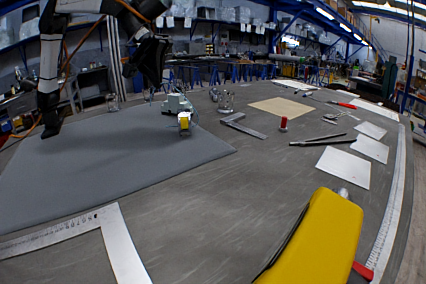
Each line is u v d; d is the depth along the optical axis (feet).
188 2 13.791
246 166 1.134
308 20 26.875
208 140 1.417
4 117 8.676
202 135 1.494
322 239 0.441
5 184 0.804
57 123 1.697
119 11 1.094
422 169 5.007
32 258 0.456
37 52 9.684
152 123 1.735
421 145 6.988
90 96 12.661
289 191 0.922
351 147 1.309
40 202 0.749
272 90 3.101
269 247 0.641
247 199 0.886
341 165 1.095
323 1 17.585
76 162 1.127
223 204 0.860
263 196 0.900
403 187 0.814
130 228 0.714
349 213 0.518
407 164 1.036
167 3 14.526
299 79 20.065
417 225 2.852
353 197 0.831
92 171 1.046
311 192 0.902
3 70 7.946
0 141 5.063
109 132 1.572
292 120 1.830
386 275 0.399
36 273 0.403
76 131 1.615
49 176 0.962
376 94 6.797
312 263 0.381
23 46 8.486
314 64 33.739
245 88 3.177
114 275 0.512
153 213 0.801
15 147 1.327
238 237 0.693
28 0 6.662
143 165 1.123
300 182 0.980
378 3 24.273
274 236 0.685
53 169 1.034
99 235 0.659
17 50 8.272
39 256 0.481
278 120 1.822
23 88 5.279
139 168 1.094
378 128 1.693
